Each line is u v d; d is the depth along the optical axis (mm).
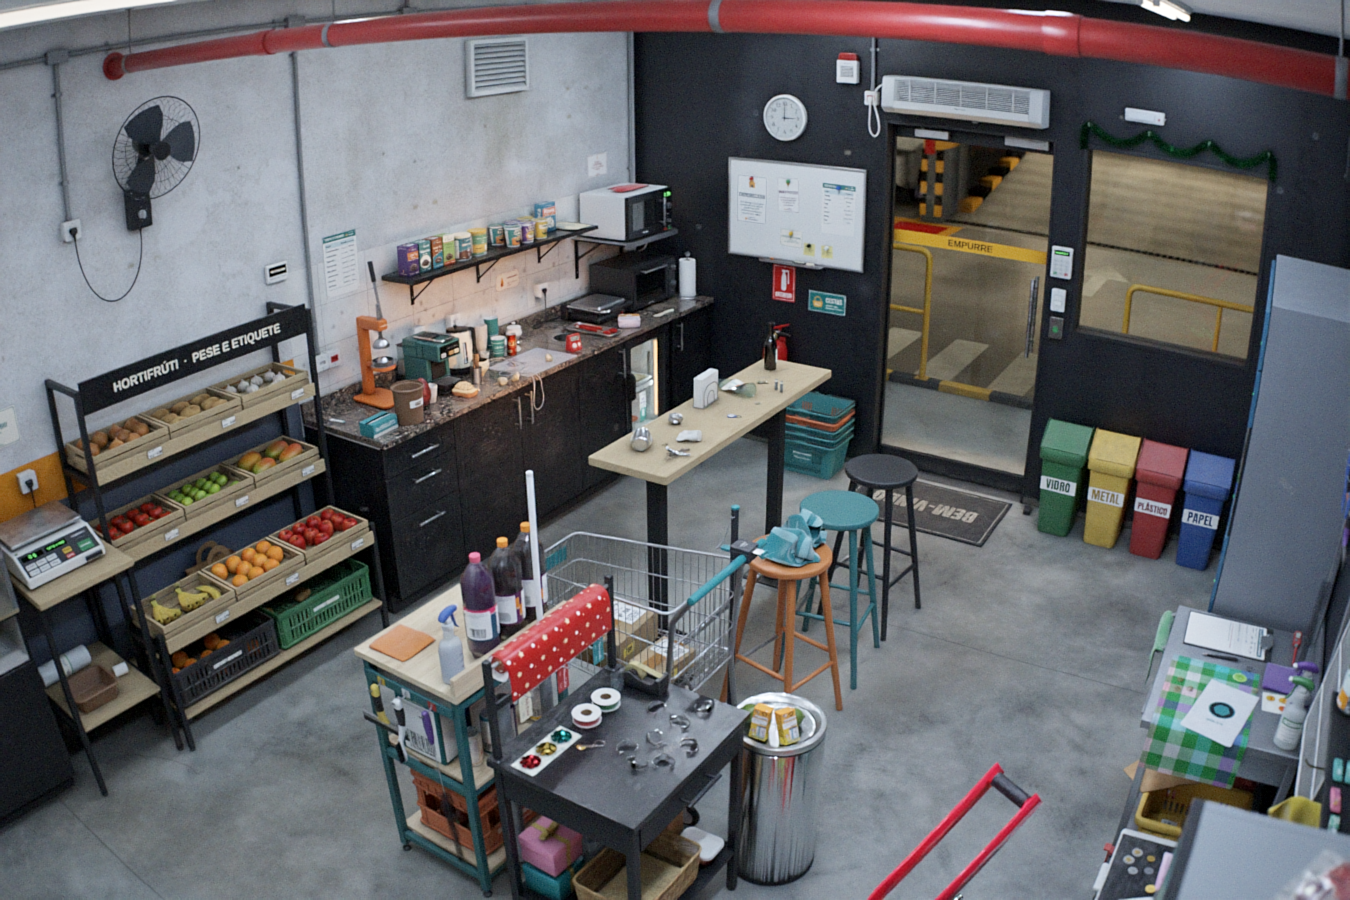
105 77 3547
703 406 4497
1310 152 4432
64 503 3808
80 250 3655
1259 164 4615
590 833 2732
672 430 4278
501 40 5369
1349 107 4226
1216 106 4645
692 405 4534
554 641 2920
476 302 5753
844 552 5514
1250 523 3211
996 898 3215
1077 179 5211
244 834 3484
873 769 3901
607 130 6399
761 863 3309
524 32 2448
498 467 5309
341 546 4474
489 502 5303
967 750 3974
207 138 4055
